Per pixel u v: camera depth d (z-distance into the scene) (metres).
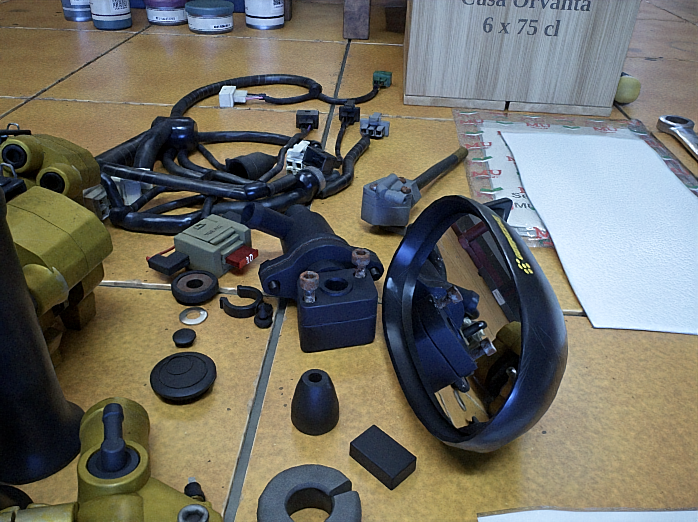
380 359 0.318
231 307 0.341
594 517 0.242
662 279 0.384
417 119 0.639
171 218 0.413
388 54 0.872
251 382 0.301
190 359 0.298
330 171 0.477
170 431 0.273
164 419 0.279
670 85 0.788
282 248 0.376
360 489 0.250
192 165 0.499
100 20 0.934
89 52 0.828
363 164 0.534
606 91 0.652
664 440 0.278
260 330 0.335
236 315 0.342
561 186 0.485
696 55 0.941
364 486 0.252
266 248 0.409
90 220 0.286
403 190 0.410
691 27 1.138
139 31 0.949
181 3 0.974
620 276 0.384
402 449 0.257
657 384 0.309
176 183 0.433
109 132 0.579
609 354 0.328
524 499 0.249
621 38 0.621
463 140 0.592
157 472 0.254
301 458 0.263
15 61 0.779
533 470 0.261
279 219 0.365
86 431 0.240
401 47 0.911
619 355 0.327
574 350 0.330
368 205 0.416
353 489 0.250
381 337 0.334
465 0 0.614
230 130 0.593
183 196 0.470
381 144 0.575
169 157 0.509
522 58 0.641
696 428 0.284
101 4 0.920
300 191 0.457
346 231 0.432
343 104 0.670
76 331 0.329
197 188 0.434
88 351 0.316
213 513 0.204
